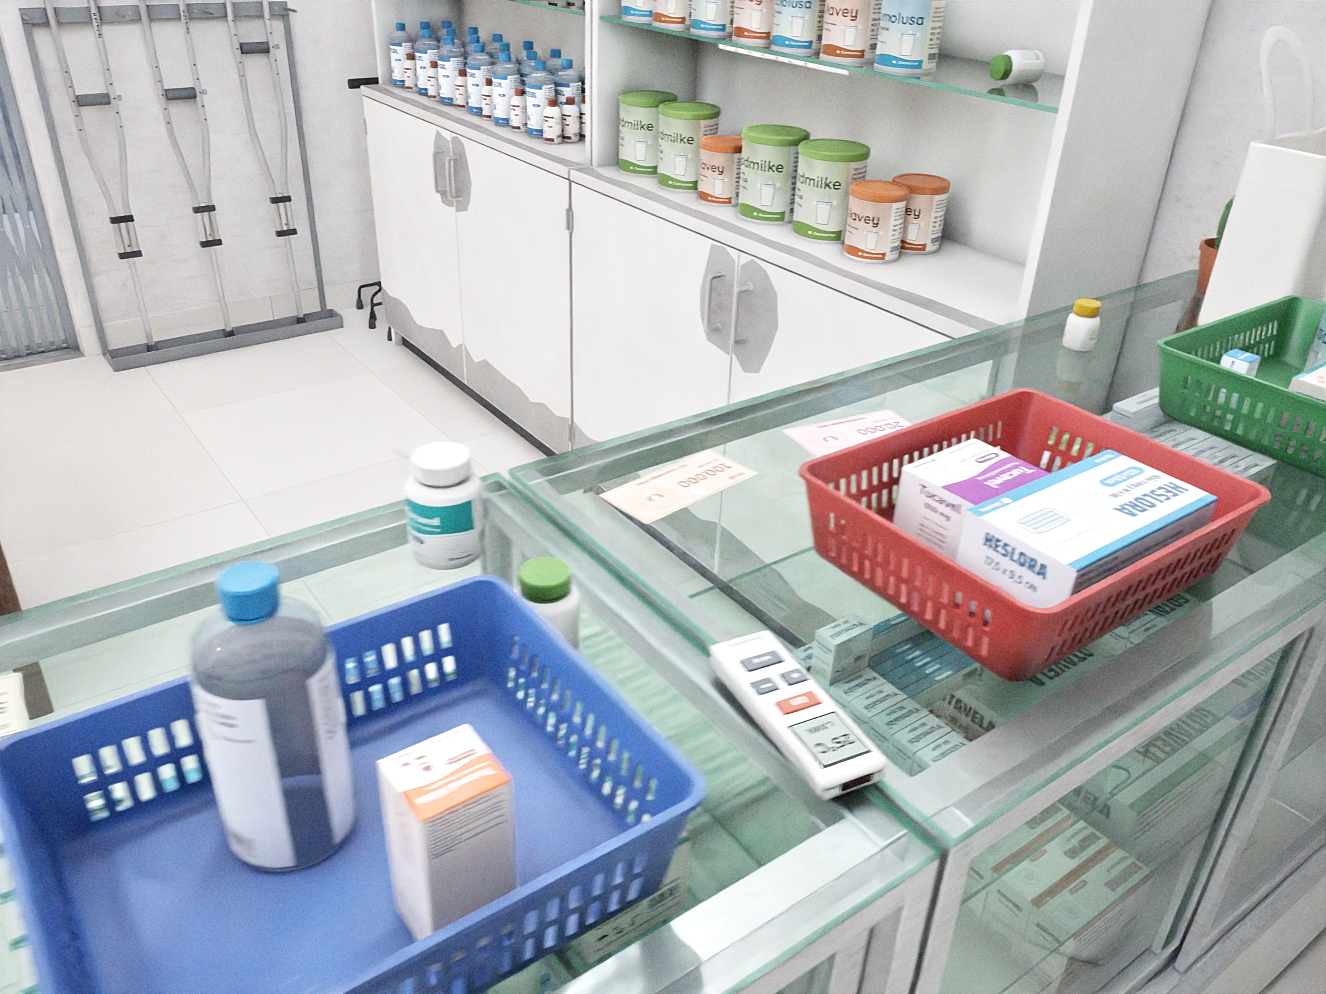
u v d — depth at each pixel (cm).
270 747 54.9
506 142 262.8
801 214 197.4
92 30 314.2
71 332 352.6
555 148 258.8
